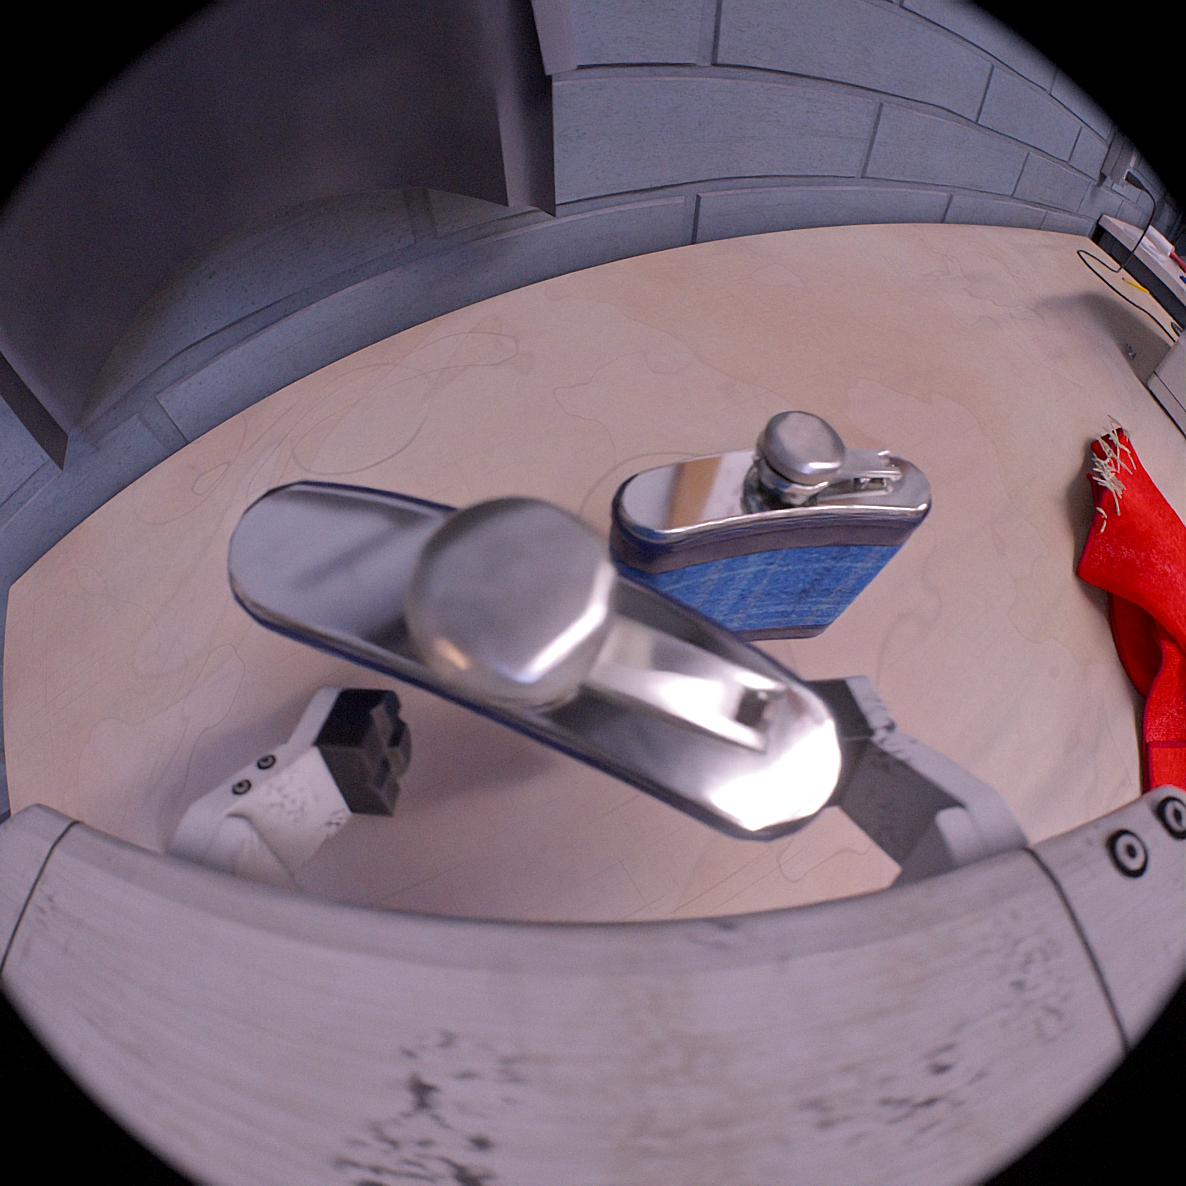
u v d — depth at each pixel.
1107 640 0.210
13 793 0.171
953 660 0.210
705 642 0.068
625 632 0.061
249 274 0.221
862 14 0.182
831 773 0.064
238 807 0.063
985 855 0.050
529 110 0.196
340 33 0.109
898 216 0.414
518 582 0.053
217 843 0.056
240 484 0.259
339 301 0.270
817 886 0.172
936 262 0.382
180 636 0.218
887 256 0.374
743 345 0.299
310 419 0.278
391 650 0.065
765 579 0.161
